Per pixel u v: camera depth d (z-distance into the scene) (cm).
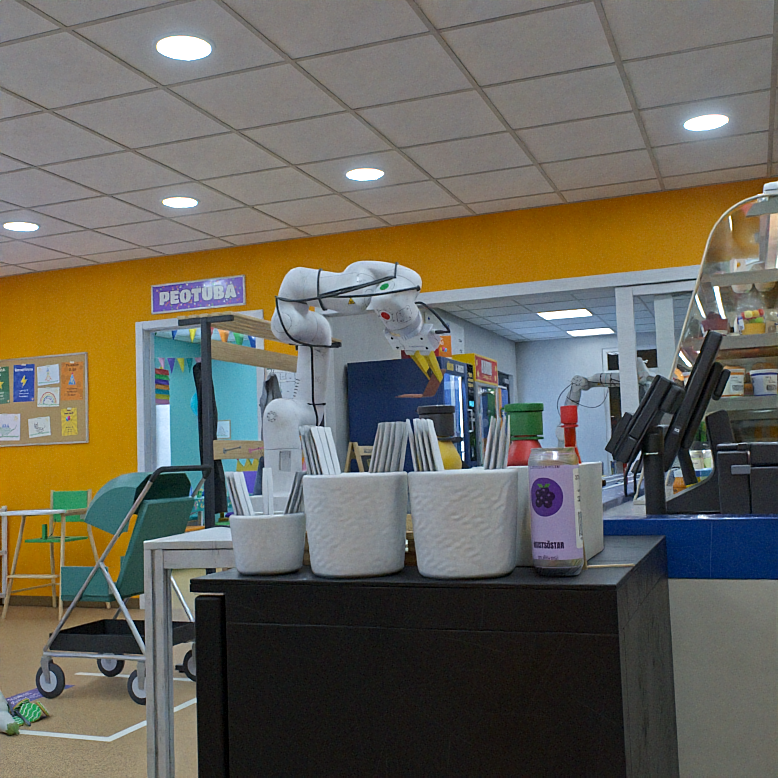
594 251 599.8
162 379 775.5
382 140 476.3
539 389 1327.8
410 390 749.2
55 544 736.9
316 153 492.7
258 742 113.9
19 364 758.2
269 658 114.0
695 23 357.8
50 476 742.4
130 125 443.1
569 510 107.5
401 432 117.7
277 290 679.7
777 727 148.8
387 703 108.3
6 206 570.1
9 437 757.3
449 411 128.1
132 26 344.0
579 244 603.5
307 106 427.3
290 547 119.4
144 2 326.6
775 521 150.5
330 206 595.8
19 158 484.0
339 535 112.8
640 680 113.9
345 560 112.6
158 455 1170.4
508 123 458.3
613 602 99.9
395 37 360.6
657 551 141.8
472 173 536.1
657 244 586.1
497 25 353.6
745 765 150.1
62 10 330.2
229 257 695.7
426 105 431.2
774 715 149.0
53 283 752.4
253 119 441.0
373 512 112.9
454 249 633.5
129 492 427.4
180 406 1191.0
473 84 407.8
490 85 409.5
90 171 509.1
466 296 627.3
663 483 177.5
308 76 393.1
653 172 547.6
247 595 115.6
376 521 112.9
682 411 186.7
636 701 109.4
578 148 499.7
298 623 112.9
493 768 103.5
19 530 686.4
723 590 152.8
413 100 423.5
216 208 591.0
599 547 131.1
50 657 438.3
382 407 756.9
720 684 152.1
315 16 341.3
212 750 116.3
